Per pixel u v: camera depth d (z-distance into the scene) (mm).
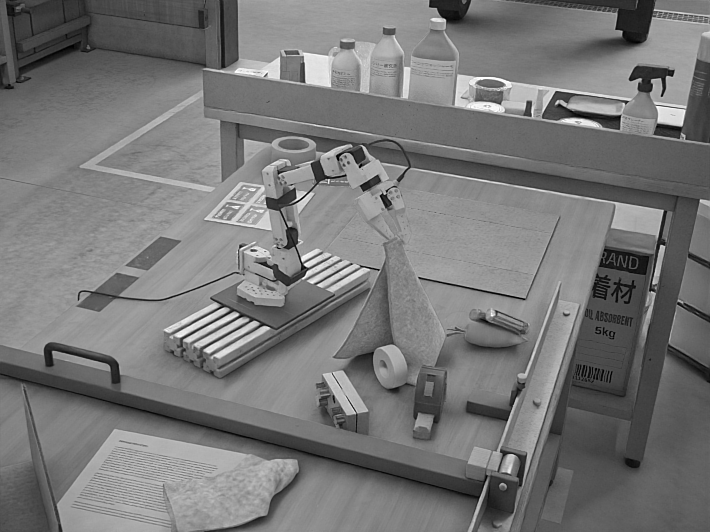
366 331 1674
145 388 1560
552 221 2222
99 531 1333
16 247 3727
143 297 1873
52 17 5583
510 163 2440
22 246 3735
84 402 1581
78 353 1566
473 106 2513
